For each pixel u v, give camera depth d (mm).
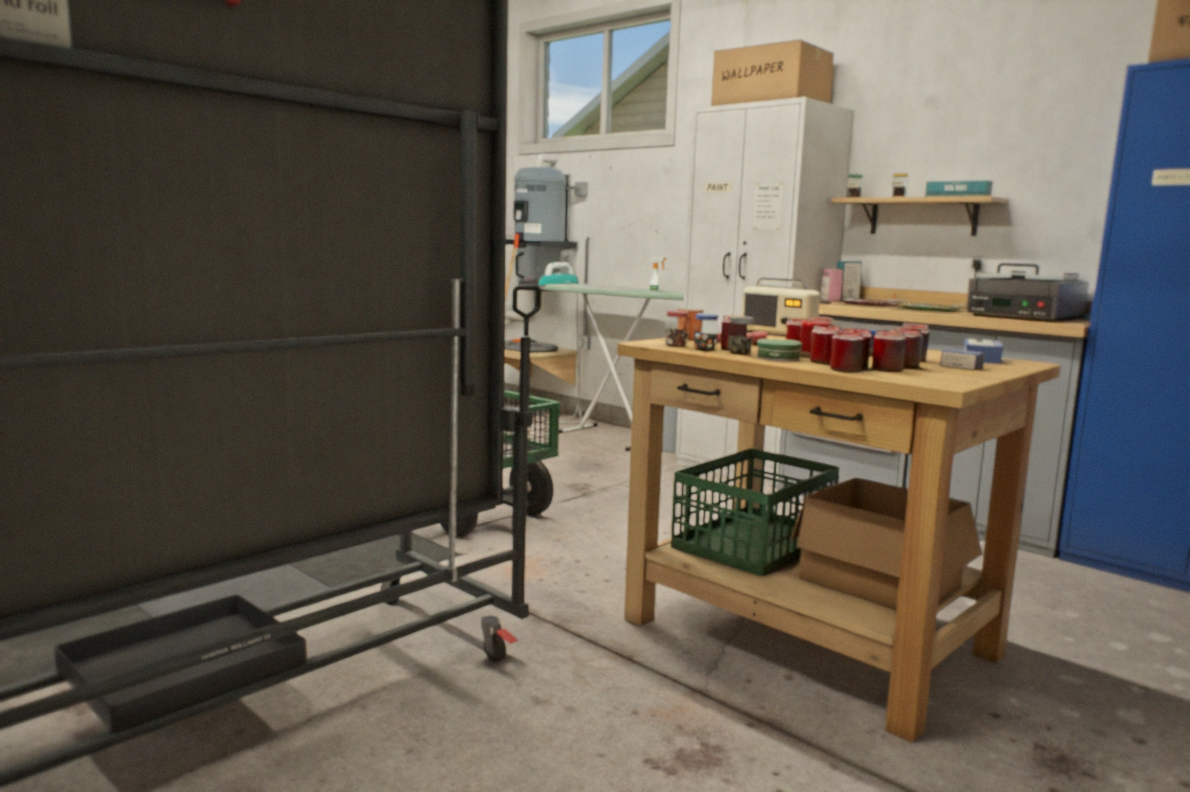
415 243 2064
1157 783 1950
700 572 2451
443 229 2117
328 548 1963
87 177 1544
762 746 2029
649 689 2265
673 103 4847
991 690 2326
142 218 1619
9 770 1626
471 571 2247
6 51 1411
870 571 2273
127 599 1659
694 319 2615
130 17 1558
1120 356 3102
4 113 1445
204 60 1659
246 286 1780
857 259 4217
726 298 4218
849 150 4171
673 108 4851
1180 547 3044
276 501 1899
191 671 1986
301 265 1861
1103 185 3477
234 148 1723
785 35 4349
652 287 4755
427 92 2028
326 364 1938
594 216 5364
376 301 2009
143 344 1652
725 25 4578
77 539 1619
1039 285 3251
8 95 1445
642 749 2000
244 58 1712
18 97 1455
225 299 1753
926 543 1984
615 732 2064
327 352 1936
